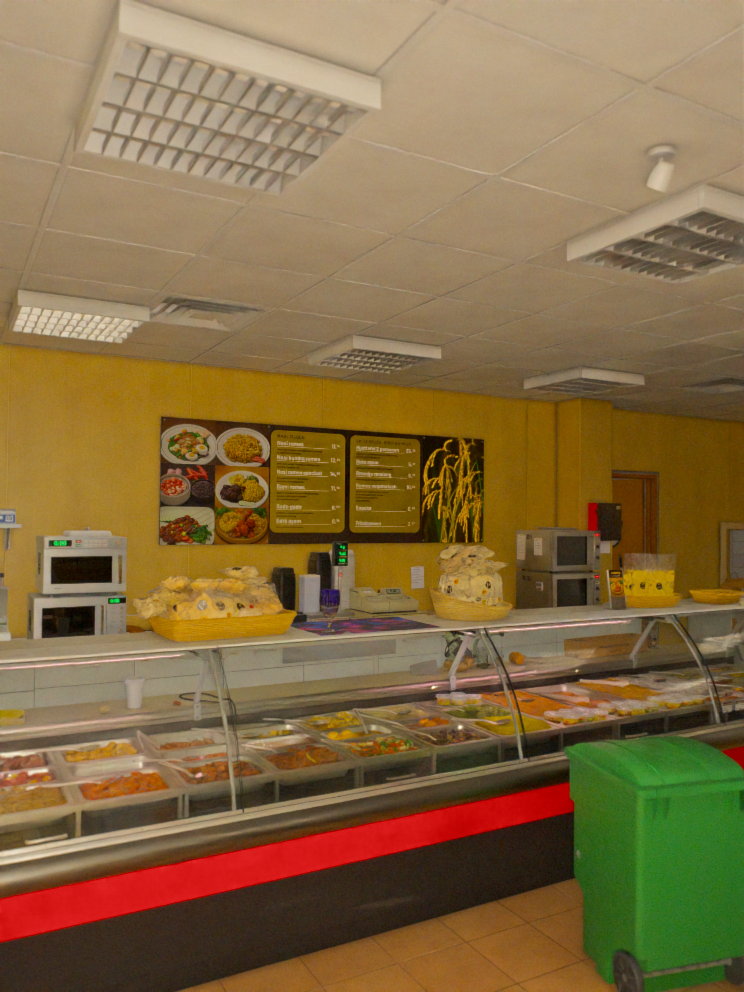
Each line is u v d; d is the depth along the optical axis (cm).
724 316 409.0
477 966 291.9
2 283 363.1
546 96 198.1
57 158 235.2
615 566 807.2
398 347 472.1
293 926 293.0
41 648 284.5
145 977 269.4
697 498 800.1
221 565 556.1
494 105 202.7
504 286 360.8
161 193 260.2
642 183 248.8
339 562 561.3
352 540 604.5
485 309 400.7
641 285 356.7
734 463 829.3
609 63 183.4
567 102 200.8
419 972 287.7
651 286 358.1
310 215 278.1
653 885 265.6
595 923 294.8
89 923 258.0
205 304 401.3
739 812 275.3
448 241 302.9
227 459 557.1
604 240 284.0
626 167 237.6
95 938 258.9
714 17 166.0
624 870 272.3
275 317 420.8
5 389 490.3
